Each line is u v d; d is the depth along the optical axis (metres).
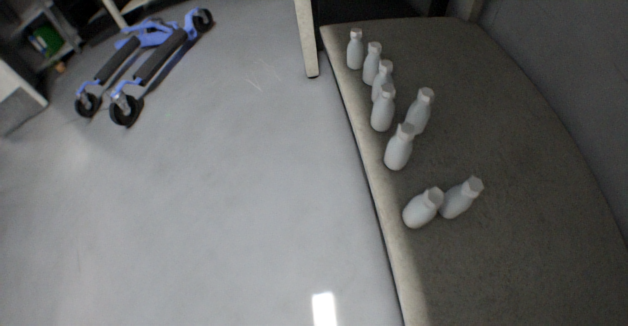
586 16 0.256
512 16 0.469
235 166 0.602
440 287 0.271
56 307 0.393
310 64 0.688
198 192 0.572
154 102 0.789
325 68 0.766
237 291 0.441
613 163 0.268
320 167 0.577
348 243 0.478
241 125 0.672
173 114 0.736
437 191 0.251
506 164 0.350
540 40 0.405
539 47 0.416
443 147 0.382
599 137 0.298
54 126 0.866
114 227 0.534
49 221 0.556
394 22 0.603
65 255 0.487
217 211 0.540
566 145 0.350
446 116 0.415
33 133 0.892
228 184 0.576
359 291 0.424
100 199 0.587
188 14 0.876
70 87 1.063
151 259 0.484
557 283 0.231
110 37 1.360
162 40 0.947
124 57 0.905
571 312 0.200
